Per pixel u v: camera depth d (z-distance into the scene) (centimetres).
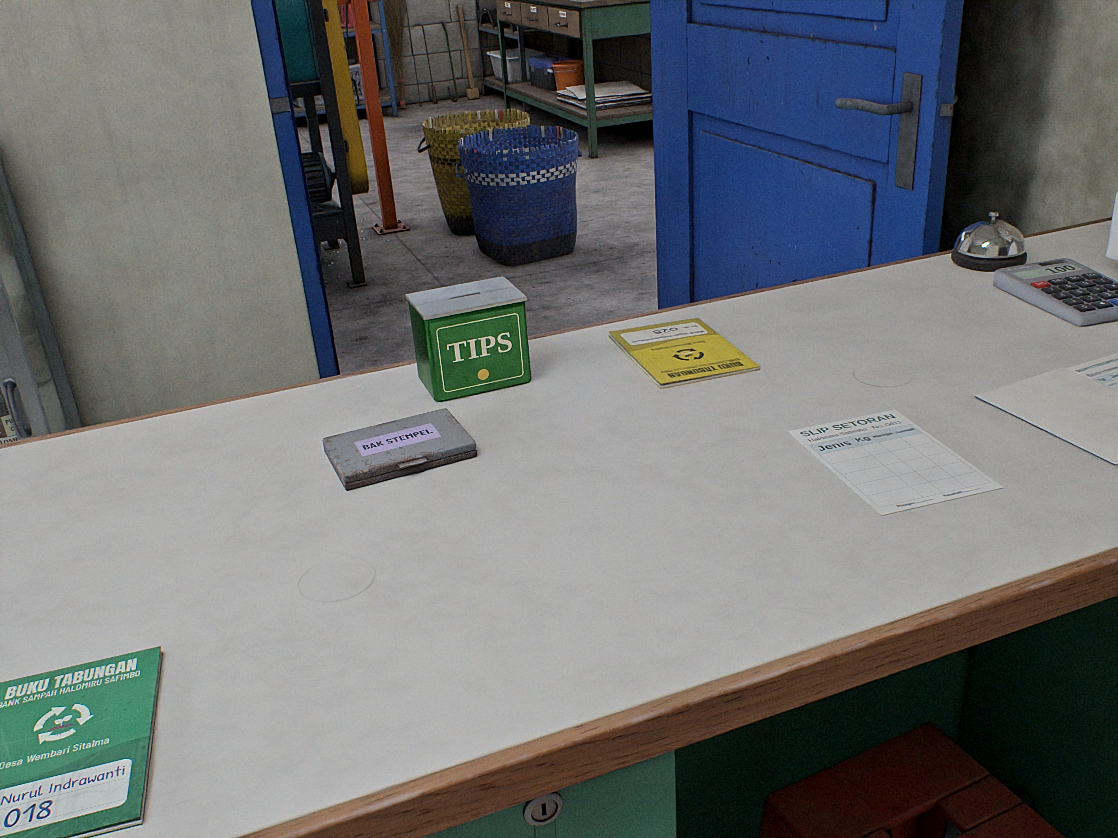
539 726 59.2
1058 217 174.4
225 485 87.3
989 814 107.1
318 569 75.1
